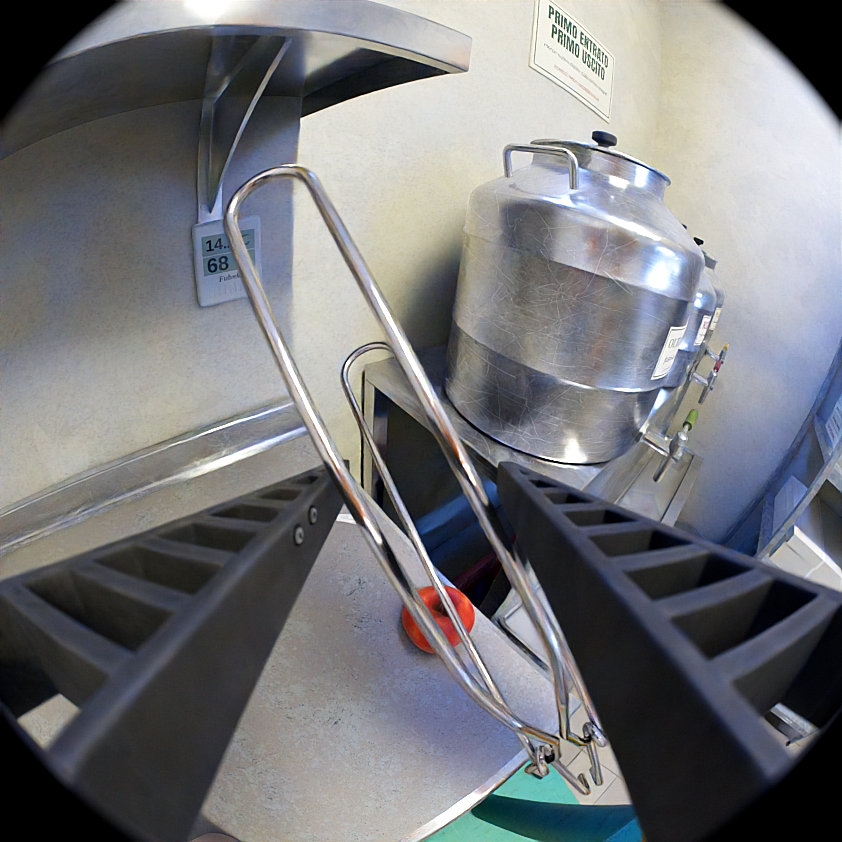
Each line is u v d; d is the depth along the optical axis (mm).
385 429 716
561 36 438
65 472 351
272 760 203
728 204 799
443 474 1058
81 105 118
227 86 209
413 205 535
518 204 341
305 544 59
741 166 677
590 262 325
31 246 198
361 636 333
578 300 351
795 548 600
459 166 540
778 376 857
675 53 581
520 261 369
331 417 669
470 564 1221
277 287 472
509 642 340
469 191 586
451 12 321
